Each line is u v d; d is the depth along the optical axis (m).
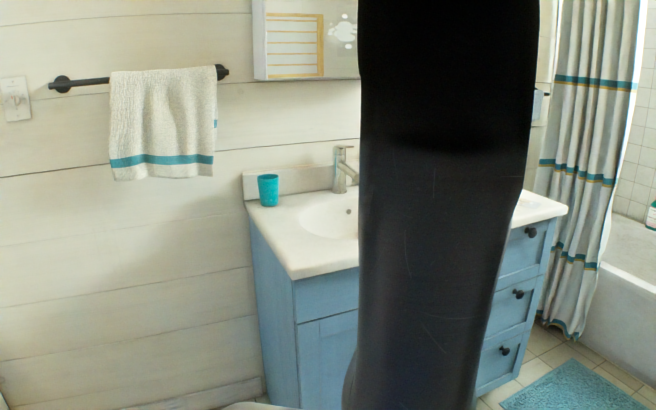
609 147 1.397
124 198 1.080
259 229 1.058
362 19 0.070
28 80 0.882
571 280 1.670
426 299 0.084
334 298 0.912
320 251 0.894
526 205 1.170
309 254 0.880
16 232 0.972
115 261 1.119
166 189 1.124
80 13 0.889
